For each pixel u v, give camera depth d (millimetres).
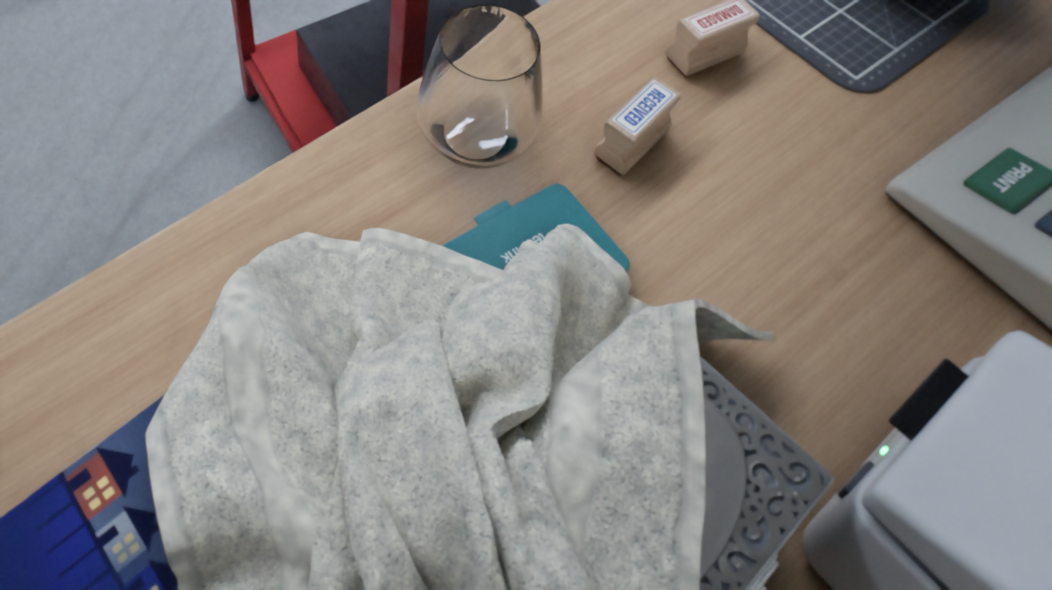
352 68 1572
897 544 429
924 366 564
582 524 425
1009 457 421
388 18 1646
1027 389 443
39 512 468
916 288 598
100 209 1693
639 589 407
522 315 484
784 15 756
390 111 710
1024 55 722
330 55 1594
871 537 436
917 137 675
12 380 581
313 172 676
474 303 506
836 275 606
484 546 399
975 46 730
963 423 436
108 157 1770
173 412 476
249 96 1825
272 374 500
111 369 583
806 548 491
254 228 646
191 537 434
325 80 1575
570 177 664
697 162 668
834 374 563
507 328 477
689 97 708
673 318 483
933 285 599
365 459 447
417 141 690
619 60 735
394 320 577
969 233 592
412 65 982
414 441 444
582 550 418
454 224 642
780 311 591
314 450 477
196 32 1978
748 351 575
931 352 570
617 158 652
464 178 667
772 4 765
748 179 657
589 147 681
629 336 485
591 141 684
